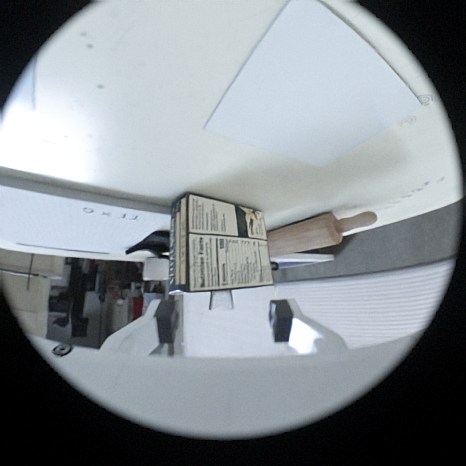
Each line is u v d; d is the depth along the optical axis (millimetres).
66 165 143
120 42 70
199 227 188
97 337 10863
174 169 157
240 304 1854
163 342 105
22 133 107
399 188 207
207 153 140
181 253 174
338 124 116
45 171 148
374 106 102
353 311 1057
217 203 210
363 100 99
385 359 61
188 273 164
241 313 1822
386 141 132
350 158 152
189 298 2749
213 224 196
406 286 868
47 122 103
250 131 120
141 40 71
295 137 127
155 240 376
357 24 65
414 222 870
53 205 185
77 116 102
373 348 68
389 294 921
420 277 820
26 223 234
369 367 59
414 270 879
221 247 193
